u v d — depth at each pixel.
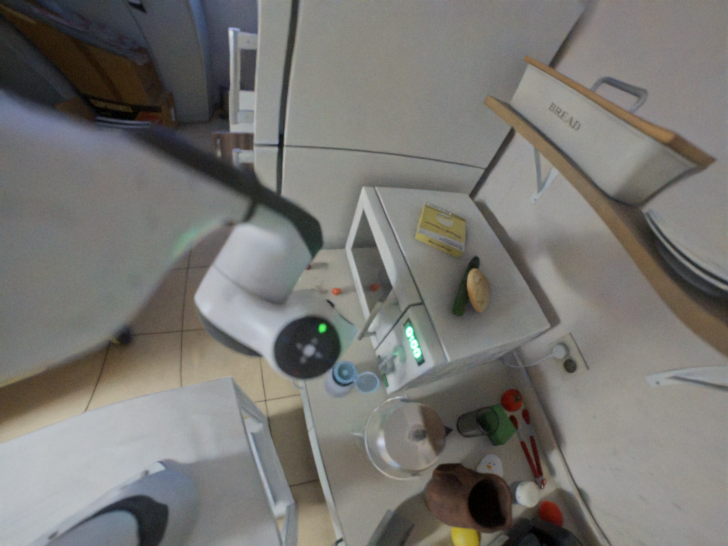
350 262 0.784
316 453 0.914
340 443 0.519
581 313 0.561
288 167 0.576
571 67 0.481
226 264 0.252
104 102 1.752
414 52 0.432
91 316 0.076
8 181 0.056
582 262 0.553
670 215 0.364
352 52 0.406
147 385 1.073
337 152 0.584
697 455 0.362
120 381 1.031
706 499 0.366
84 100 1.744
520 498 0.481
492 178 0.797
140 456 0.381
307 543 0.906
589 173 0.339
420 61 0.451
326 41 0.376
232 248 0.257
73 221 0.064
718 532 0.368
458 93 0.533
